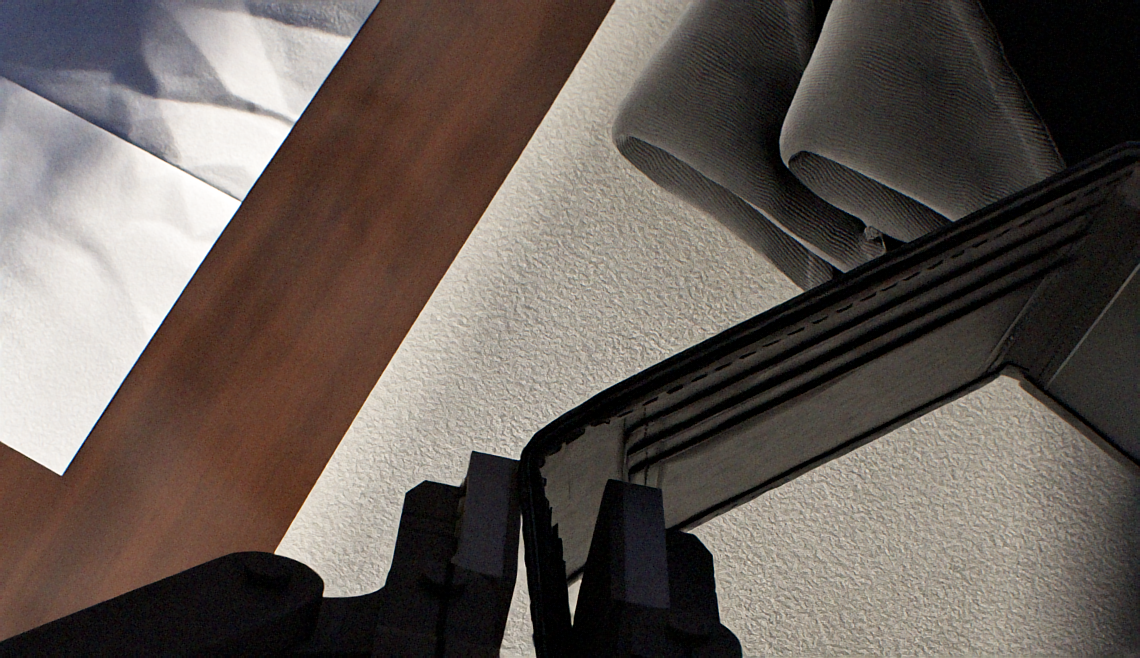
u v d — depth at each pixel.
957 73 0.398
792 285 0.418
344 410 0.408
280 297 0.412
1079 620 0.408
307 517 0.400
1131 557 0.412
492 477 0.266
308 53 0.423
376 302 0.413
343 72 0.423
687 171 0.414
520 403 0.409
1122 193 0.277
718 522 0.407
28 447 0.401
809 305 0.264
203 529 0.401
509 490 0.264
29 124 0.415
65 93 0.417
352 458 0.404
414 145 0.421
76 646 0.208
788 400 0.296
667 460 0.299
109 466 0.402
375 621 0.236
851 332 0.280
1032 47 0.414
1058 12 0.417
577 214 0.418
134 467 0.402
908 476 0.412
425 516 0.262
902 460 0.412
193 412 0.406
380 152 0.420
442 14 0.428
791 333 0.266
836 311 0.266
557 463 0.275
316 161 0.419
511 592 0.244
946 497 0.412
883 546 0.408
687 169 0.414
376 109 0.422
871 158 0.394
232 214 0.415
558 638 0.260
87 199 0.413
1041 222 0.272
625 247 0.417
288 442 0.406
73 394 0.404
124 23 0.422
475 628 0.229
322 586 0.230
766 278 0.418
